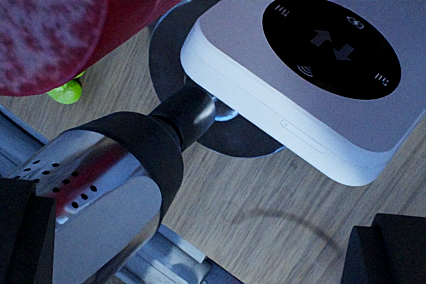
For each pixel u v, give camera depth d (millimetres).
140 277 1598
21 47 249
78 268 339
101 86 565
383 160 338
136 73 550
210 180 559
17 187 99
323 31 368
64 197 363
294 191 537
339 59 360
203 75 346
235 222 565
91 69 562
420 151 493
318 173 525
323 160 339
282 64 347
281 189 540
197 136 443
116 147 387
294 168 531
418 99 362
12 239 91
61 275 335
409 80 367
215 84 346
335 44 366
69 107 582
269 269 568
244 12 359
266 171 540
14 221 94
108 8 233
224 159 549
